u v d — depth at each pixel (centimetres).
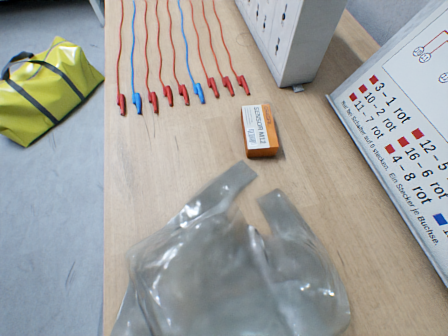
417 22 35.6
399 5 55.0
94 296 107.3
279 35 45.7
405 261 34.4
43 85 138.5
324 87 52.0
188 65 56.3
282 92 51.4
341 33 61.5
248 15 60.6
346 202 38.9
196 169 42.4
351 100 44.9
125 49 59.6
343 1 36.9
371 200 39.0
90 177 137.3
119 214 38.5
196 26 64.1
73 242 119.3
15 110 133.2
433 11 33.9
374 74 41.1
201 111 49.1
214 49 59.1
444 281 31.6
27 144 147.1
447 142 32.3
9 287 109.7
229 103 50.1
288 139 45.3
